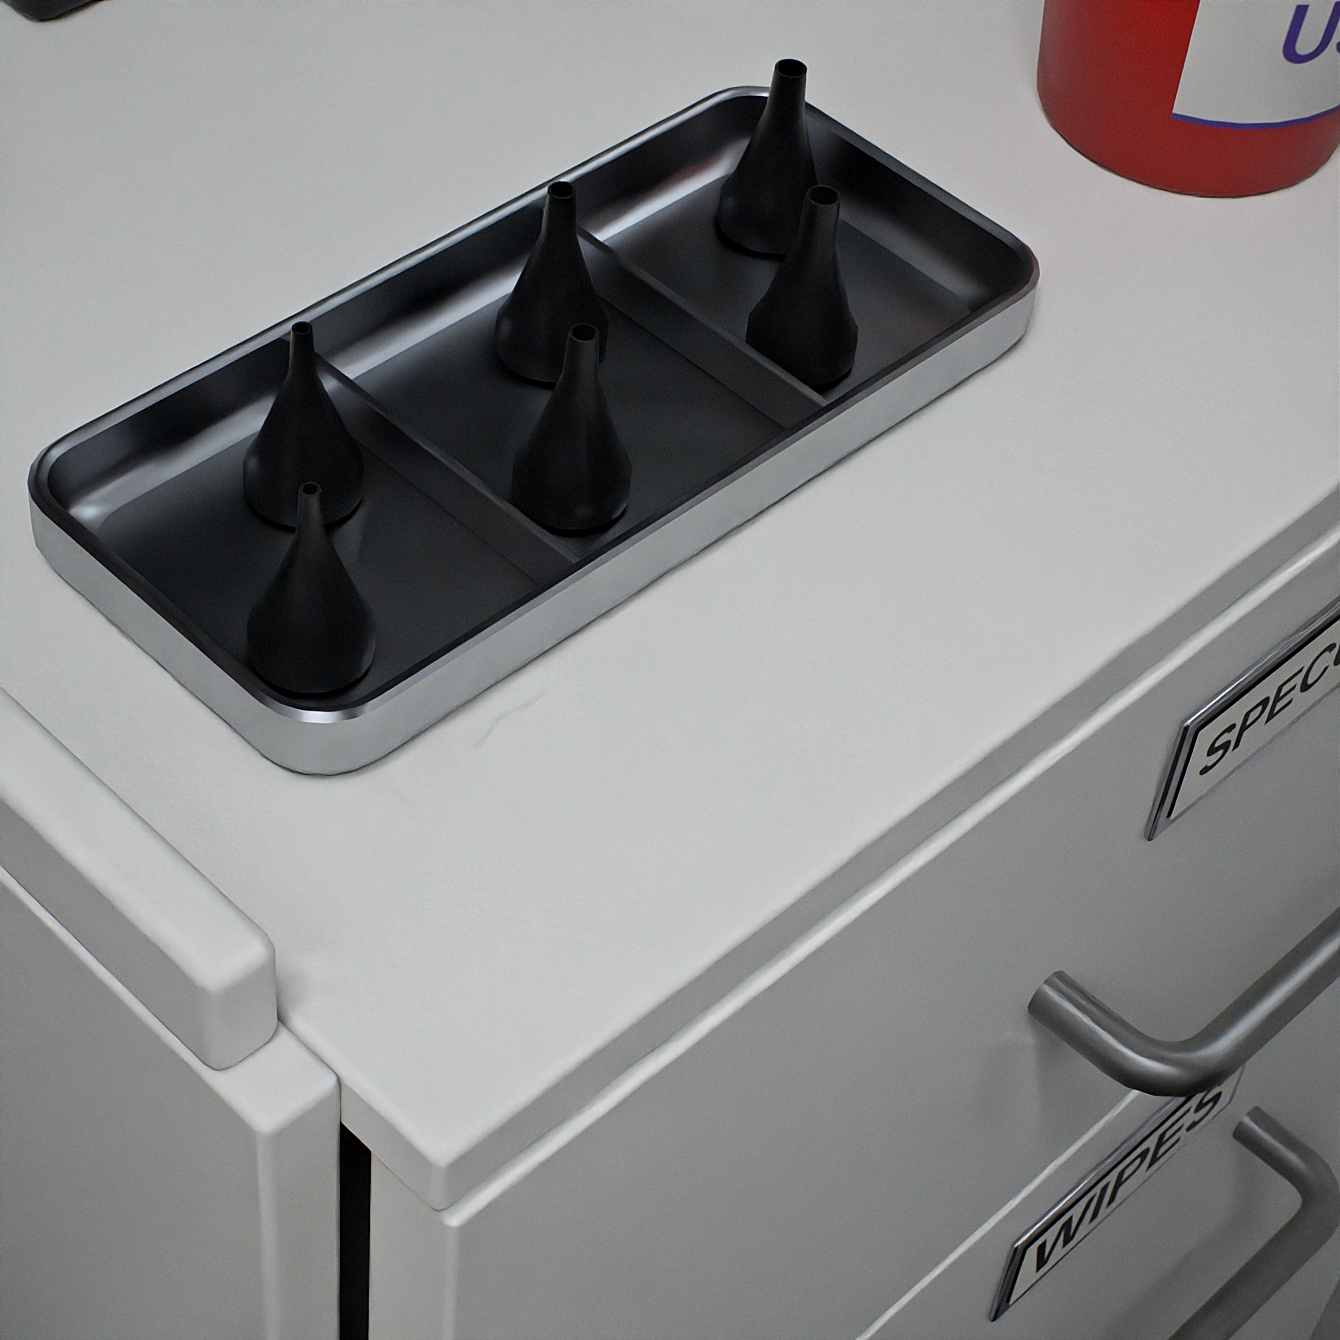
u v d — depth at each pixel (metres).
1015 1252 0.609
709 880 0.408
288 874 0.402
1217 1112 0.670
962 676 0.440
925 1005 0.475
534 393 0.473
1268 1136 0.702
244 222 0.502
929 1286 0.580
